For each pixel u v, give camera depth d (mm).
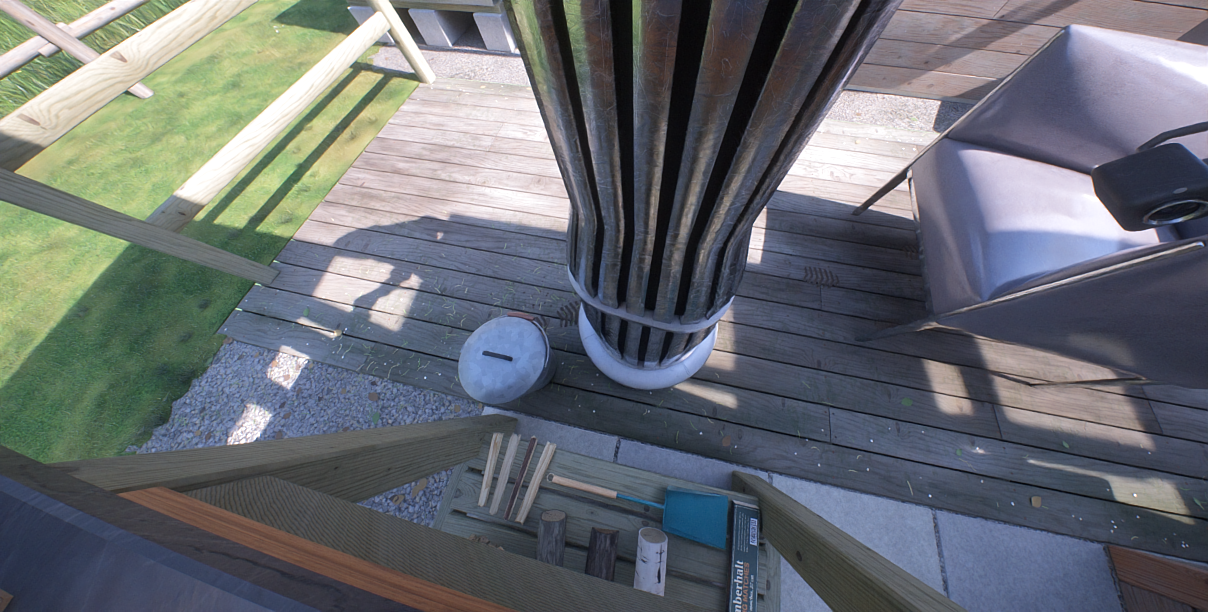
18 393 999
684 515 654
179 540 122
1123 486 824
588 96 152
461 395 980
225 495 242
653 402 960
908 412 929
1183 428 883
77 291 1184
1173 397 922
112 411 972
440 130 1564
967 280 689
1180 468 838
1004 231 678
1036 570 751
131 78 789
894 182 1064
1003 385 955
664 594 604
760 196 197
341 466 373
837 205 1290
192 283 1187
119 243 1289
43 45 1466
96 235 1313
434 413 958
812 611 733
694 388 976
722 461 884
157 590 108
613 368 780
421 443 515
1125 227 93
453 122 1589
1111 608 712
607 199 232
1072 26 600
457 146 1507
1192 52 561
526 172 1414
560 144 199
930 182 872
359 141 1540
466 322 1092
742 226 231
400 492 865
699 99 135
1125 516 794
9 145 642
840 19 99
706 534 631
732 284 331
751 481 761
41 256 1269
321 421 953
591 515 665
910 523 805
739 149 156
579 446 907
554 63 143
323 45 1988
